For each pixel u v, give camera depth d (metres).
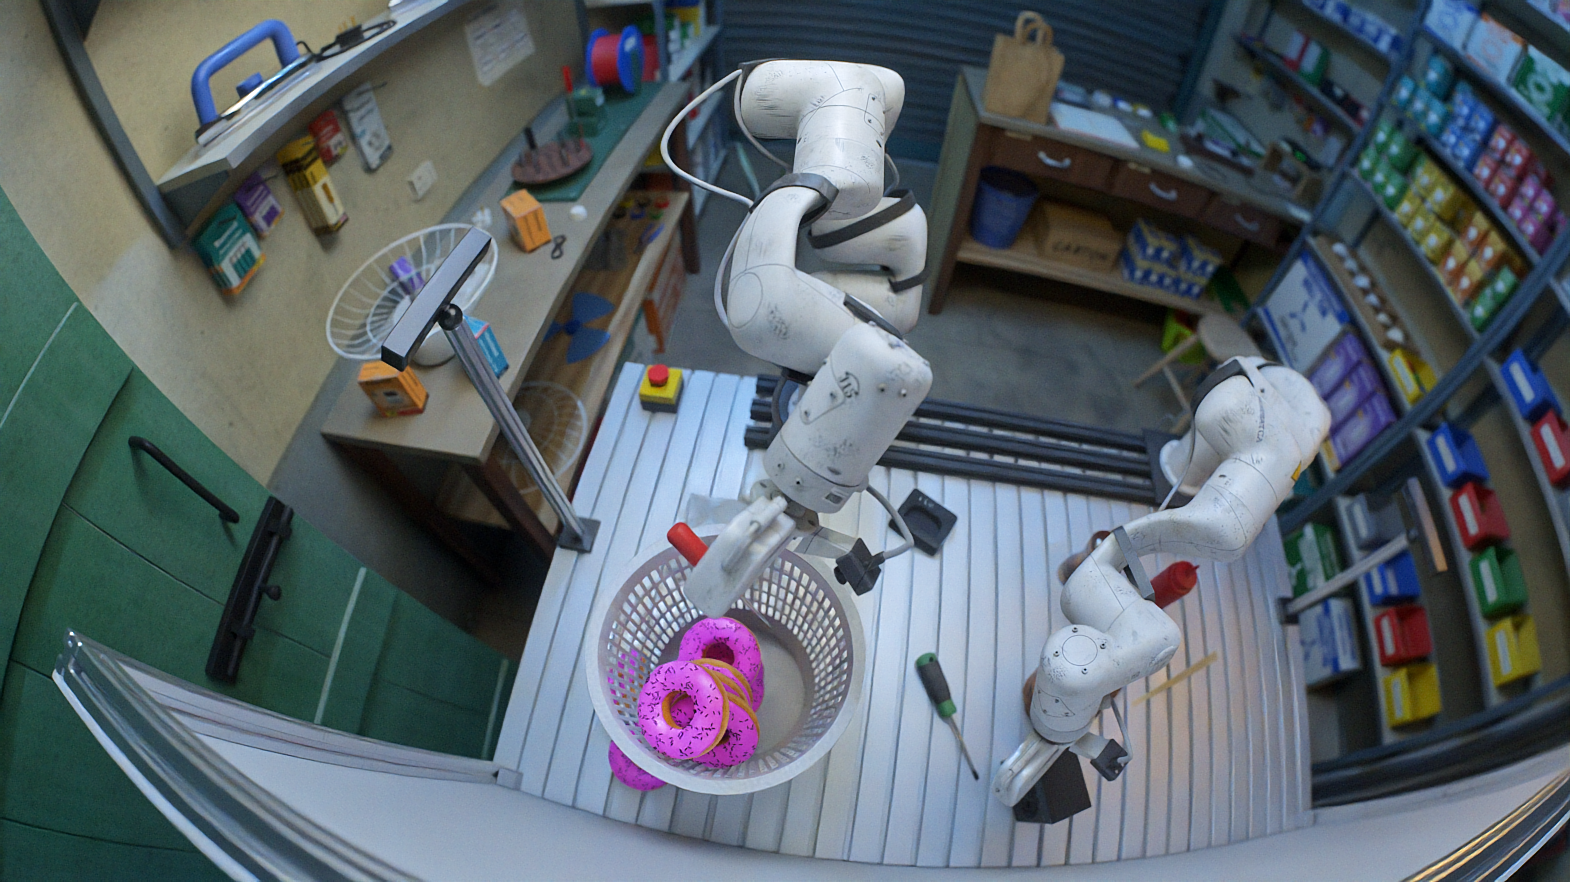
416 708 0.887
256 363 0.698
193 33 0.368
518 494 1.060
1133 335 2.205
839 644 0.635
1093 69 2.192
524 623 1.543
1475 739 0.532
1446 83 0.547
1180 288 1.855
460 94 1.069
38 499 0.212
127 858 0.231
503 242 1.151
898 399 0.383
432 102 0.983
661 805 0.712
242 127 0.440
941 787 0.723
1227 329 1.629
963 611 0.870
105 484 0.302
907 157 2.910
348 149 0.791
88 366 0.265
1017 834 0.675
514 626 1.536
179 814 0.120
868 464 0.417
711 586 0.396
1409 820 0.317
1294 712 0.723
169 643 0.376
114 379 0.299
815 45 2.431
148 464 0.360
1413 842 0.221
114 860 0.212
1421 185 0.758
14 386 0.182
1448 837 0.178
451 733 1.004
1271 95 1.505
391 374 0.807
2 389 0.169
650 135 1.407
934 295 2.121
